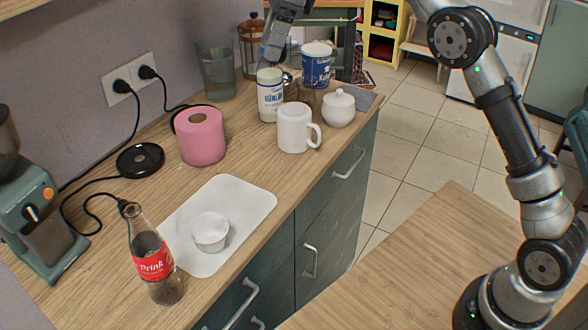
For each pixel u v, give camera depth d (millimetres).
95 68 772
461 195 812
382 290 633
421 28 3246
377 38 3458
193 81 1080
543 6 1977
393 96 2876
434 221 755
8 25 550
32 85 643
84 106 781
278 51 621
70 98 740
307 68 1065
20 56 596
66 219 698
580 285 599
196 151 803
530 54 2260
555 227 381
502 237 712
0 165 507
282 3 566
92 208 732
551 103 2516
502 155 2302
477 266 661
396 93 2914
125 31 807
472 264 665
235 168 830
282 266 854
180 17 941
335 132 934
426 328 570
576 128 1986
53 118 717
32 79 639
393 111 2703
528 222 409
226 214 720
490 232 724
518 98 386
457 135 2474
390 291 631
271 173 817
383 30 3136
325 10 1958
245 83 1140
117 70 818
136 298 573
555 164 374
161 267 501
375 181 2123
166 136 929
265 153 871
